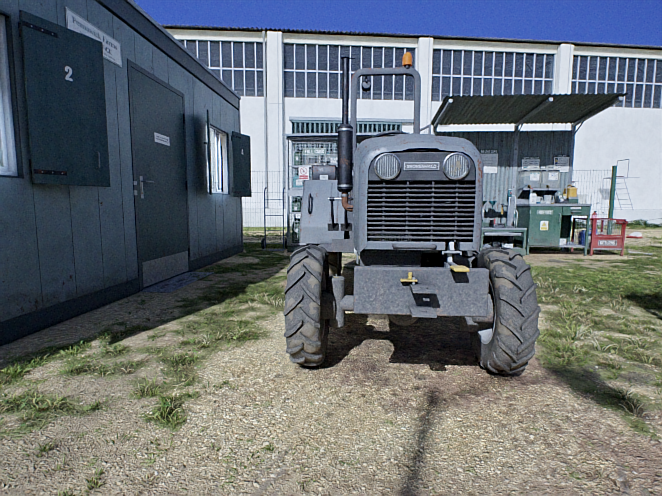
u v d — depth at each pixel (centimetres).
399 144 135.1
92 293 295.7
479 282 131.5
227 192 601.5
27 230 237.1
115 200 322.6
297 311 167.9
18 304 231.3
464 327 188.1
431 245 133.1
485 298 132.0
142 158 360.9
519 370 172.8
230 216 607.7
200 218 494.4
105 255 310.5
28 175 237.2
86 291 289.6
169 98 409.6
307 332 168.1
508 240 693.7
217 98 546.1
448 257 141.4
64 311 267.6
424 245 133.3
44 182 239.1
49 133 240.2
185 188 450.3
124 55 331.3
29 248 238.7
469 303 132.6
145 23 361.9
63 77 245.9
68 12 266.0
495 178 688.4
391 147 134.8
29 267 238.9
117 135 323.9
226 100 587.5
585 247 628.8
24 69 226.5
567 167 674.6
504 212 694.0
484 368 188.2
